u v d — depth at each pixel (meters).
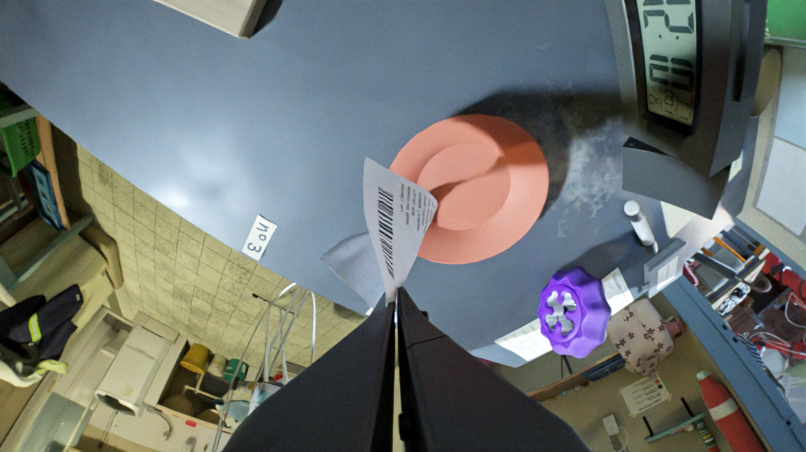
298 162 0.160
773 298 1.568
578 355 0.195
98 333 1.898
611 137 0.157
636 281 0.299
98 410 1.182
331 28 0.109
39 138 0.478
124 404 1.193
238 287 1.547
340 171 0.167
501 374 1.854
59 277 0.767
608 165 0.173
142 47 0.089
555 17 0.107
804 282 0.505
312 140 0.151
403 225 0.114
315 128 0.147
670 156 0.113
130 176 0.143
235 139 0.143
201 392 2.060
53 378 0.964
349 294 0.252
